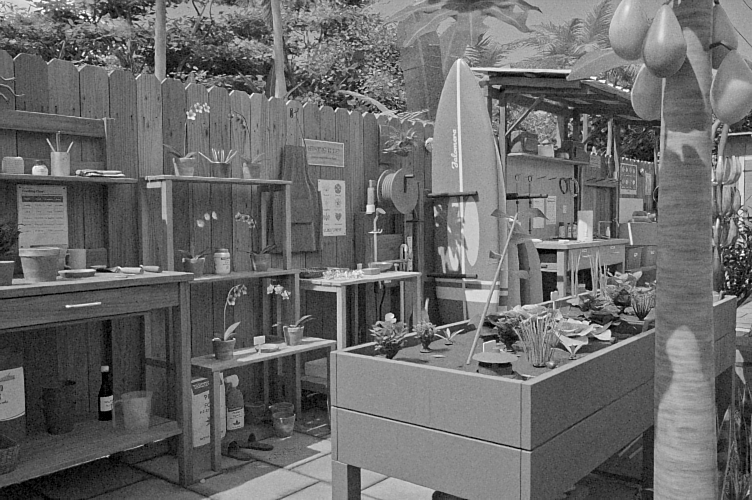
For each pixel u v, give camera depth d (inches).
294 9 1655.81
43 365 116.97
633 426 80.15
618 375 75.81
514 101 245.71
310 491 109.40
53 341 118.19
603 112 275.31
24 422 105.68
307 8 1653.85
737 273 151.72
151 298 106.43
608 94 234.96
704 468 57.78
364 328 177.07
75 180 111.48
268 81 192.35
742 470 115.50
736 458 122.84
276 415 138.98
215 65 1507.72
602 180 304.00
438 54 342.83
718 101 54.08
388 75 1336.22
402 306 187.54
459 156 190.90
